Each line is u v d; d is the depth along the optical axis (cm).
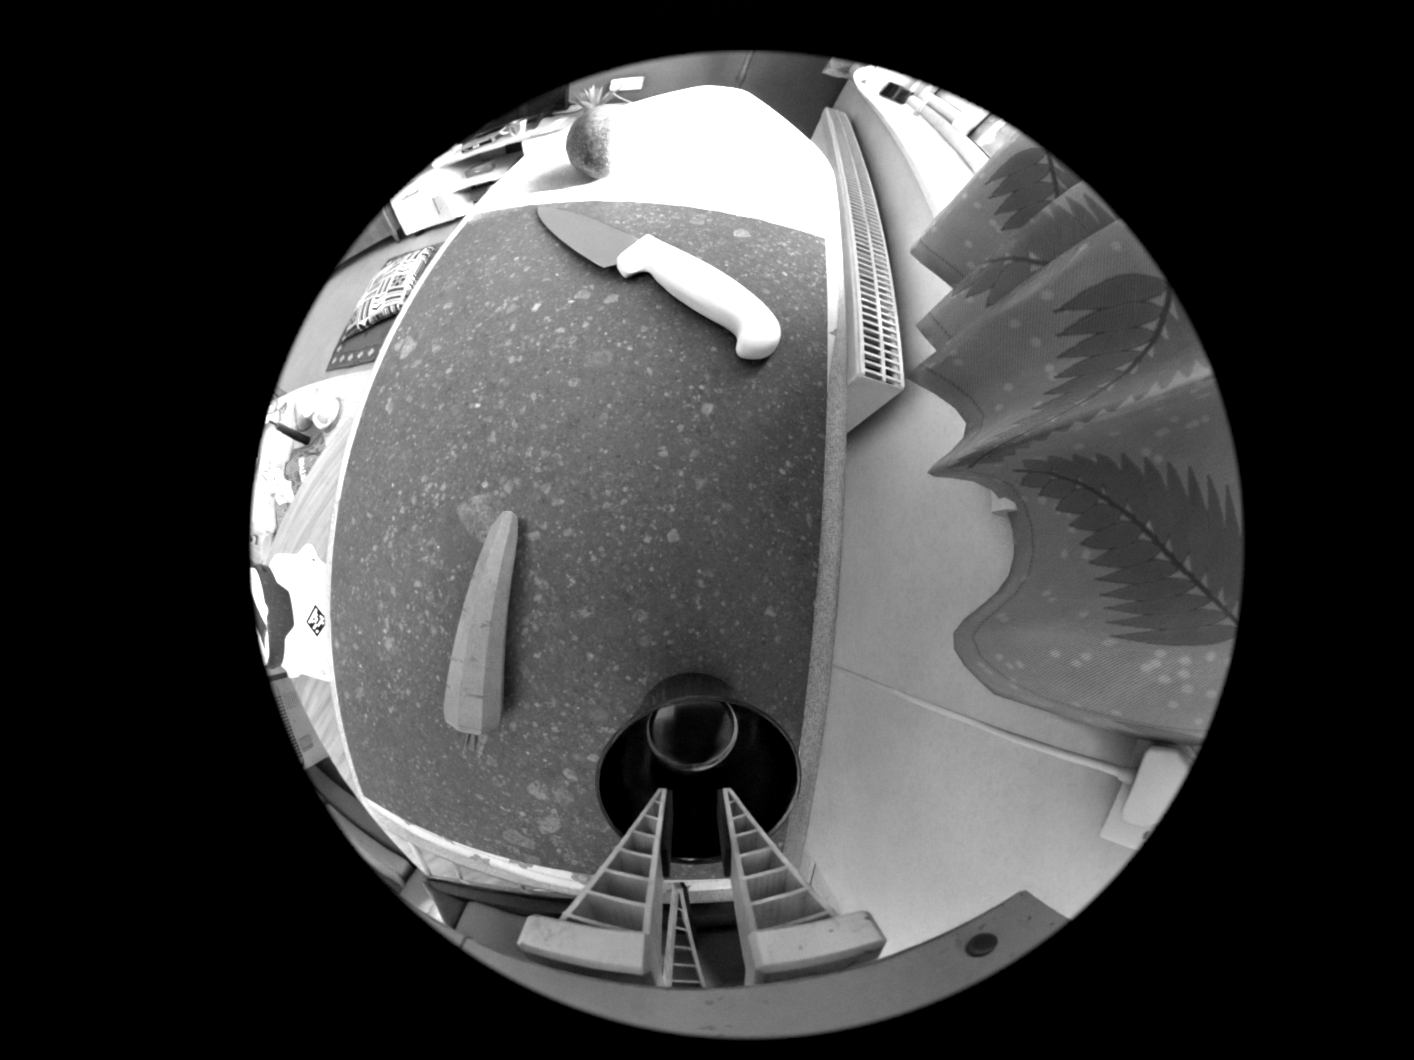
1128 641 9.7
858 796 41.9
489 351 16.8
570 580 17.2
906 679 38.0
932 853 25.6
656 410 18.9
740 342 18.5
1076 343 12.2
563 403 17.7
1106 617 12.3
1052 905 9.6
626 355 18.7
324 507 24.0
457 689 12.7
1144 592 11.3
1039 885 12.4
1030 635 15.8
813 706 20.0
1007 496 22.9
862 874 35.0
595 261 18.0
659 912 5.7
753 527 19.6
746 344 18.4
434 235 86.7
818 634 20.4
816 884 85.5
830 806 48.5
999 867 17.4
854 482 57.5
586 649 17.1
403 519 14.9
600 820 16.1
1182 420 7.3
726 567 19.1
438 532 15.5
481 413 16.5
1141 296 6.4
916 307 40.6
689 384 19.5
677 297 19.1
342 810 39.6
